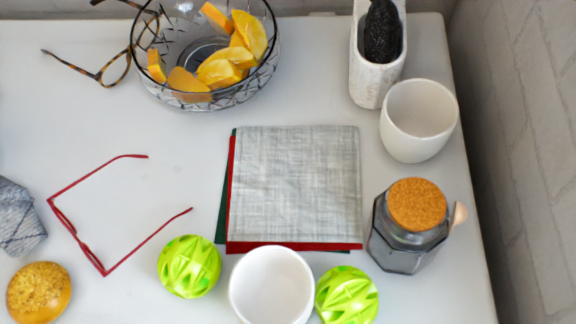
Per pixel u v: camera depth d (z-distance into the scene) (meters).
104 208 0.719
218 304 0.654
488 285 0.657
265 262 0.623
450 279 0.659
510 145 0.742
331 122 0.770
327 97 0.790
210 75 0.731
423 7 1.000
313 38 0.843
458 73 0.981
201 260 0.608
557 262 0.615
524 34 0.694
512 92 0.733
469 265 0.667
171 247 0.617
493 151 0.807
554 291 0.624
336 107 0.782
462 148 0.745
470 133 0.914
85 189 0.733
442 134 0.645
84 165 0.750
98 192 0.730
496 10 0.791
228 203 0.713
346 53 0.827
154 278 0.672
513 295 0.744
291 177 0.726
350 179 0.722
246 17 0.786
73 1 0.990
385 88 0.732
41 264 0.655
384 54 0.680
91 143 0.767
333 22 0.857
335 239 0.683
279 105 0.787
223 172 0.738
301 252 0.681
